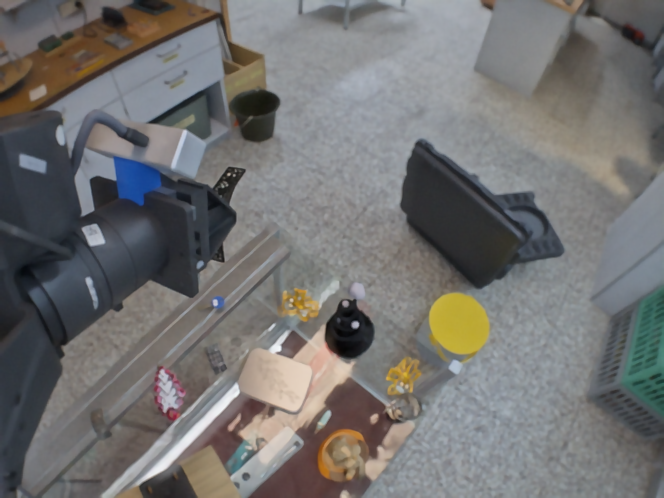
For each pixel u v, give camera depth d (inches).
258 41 120.52
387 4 147.59
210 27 62.68
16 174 4.96
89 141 8.71
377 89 104.49
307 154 86.99
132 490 17.50
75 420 19.92
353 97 101.39
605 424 52.83
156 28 56.55
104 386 22.48
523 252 50.12
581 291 68.53
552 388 57.18
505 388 57.47
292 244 72.59
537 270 71.16
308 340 43.42
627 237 63.88
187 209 8.48
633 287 57.26
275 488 33.95
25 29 51.83
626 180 90.09
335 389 40.24
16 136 4.75
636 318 54.24
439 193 56.44
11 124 5.02
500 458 50.85
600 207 82.80
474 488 48.38
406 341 62.26
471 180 50.07
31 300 6.00
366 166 85.47
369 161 86.47
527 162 90.18
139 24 56.94
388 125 94.71
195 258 9.35
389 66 113.09
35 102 44.82
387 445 52.48
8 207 4.91
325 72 108.82
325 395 39.83
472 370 59.37
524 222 46.27
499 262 53.09
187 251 9.05
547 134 98.45
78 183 59.64
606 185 87.90
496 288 68.53
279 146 88.31
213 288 25.89
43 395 5.36
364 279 68.83
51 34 56.75
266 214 76.49
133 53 52.88
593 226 78.92
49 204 5.68
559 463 49.69
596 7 179.81
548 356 60.62
